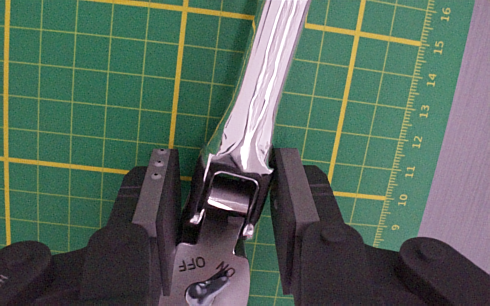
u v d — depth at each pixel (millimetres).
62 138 133
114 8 123
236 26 127
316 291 77
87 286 77
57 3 122
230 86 132
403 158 142
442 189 149
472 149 145
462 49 132
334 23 128
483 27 134
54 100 130
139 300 68
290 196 105
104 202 140
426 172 144
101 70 128
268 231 146
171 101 132
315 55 131
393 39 130
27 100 129
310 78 132
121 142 135
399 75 134
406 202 146
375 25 129
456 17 130
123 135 134
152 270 92
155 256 96
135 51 127
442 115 138
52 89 129
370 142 139
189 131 135
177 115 133
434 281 79
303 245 88
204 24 126
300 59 131
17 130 132
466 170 148
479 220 154
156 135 135
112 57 127
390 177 143
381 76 134
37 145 133
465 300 74
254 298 153
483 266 159
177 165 127
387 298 85
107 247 87
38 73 127
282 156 122
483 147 145
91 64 127
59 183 137
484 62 137
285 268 103
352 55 131
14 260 81
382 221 148
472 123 143
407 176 144
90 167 136
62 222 141
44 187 137
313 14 127
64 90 129
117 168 137
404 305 84
